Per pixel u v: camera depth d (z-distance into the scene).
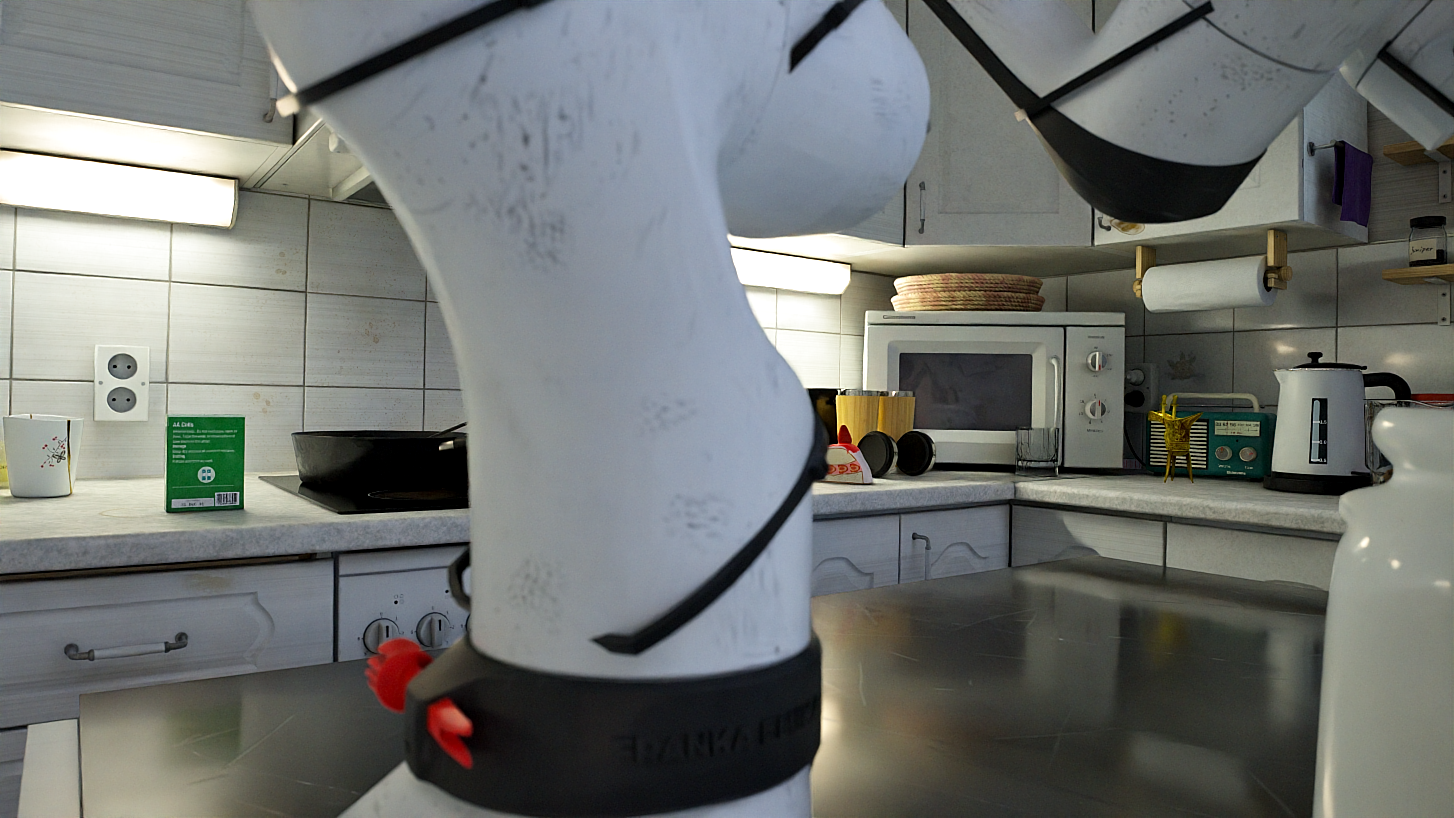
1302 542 1.314
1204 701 0.711
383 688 0.287
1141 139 0.414
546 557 0.254
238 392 1.485
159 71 1.131
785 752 0.266
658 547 0.251
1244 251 1.897
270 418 1.515
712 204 0.247
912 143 0.350
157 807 0.490
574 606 0.252
